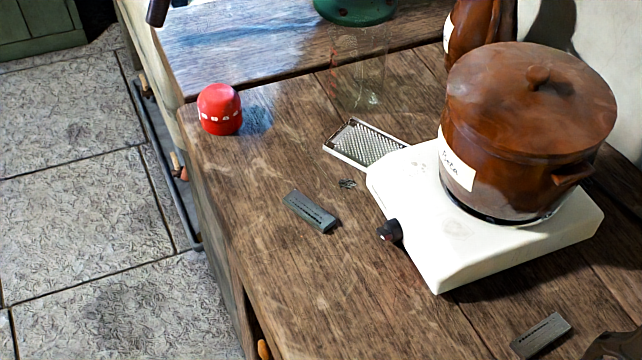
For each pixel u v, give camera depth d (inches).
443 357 28.77
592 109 27.07
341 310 30.00
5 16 86.06
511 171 26.82
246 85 39.04
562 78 28.05
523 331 29.77
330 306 30.10
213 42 41.04
